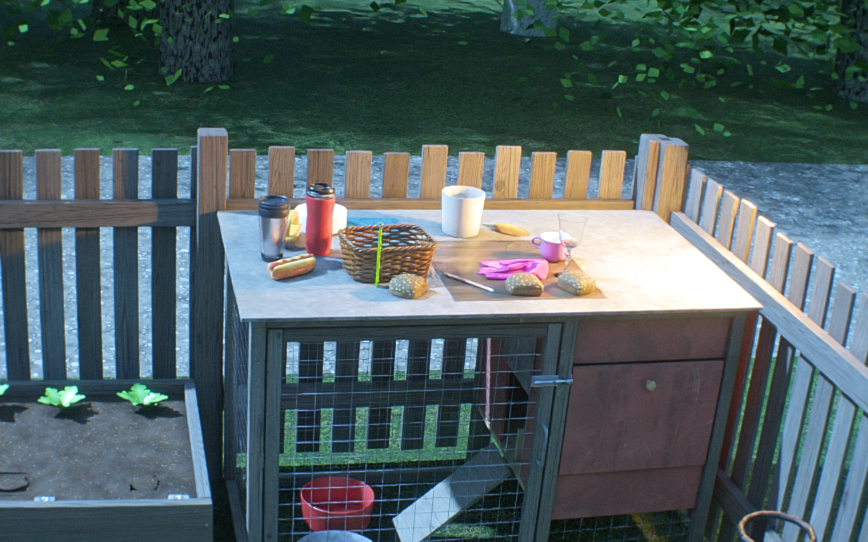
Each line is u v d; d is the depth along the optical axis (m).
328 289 3.490
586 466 3.728
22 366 4.177
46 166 3.957
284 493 4.412
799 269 3.567
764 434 3.769
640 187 4.377
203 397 4.267
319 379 4.436
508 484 4.587
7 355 4.151
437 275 3.649
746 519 2.984
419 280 3.495
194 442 3.791
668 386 3.691
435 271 3.678
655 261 3.895
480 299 3.500
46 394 3.967
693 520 3.909
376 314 3.352
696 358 3.697
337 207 3.973
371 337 3.423
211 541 3.517
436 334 3.462
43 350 4.174
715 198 4.097
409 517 4.146
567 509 3.789
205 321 4.171
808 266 3.522
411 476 4.488
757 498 3.803
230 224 3.928
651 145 4.295
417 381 4.501
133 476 3.629
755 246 3.831
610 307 3.515
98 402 4.043
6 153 3.911
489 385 4.305
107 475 3.625
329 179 4.185
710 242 4.065
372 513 4.335
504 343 4.089
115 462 3.702
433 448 4.485
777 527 3.683
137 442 3.832
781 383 3.670
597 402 3.656
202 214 4.039
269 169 4.128
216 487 4.408
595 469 3.740
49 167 3.960
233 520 4.090
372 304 3.414
